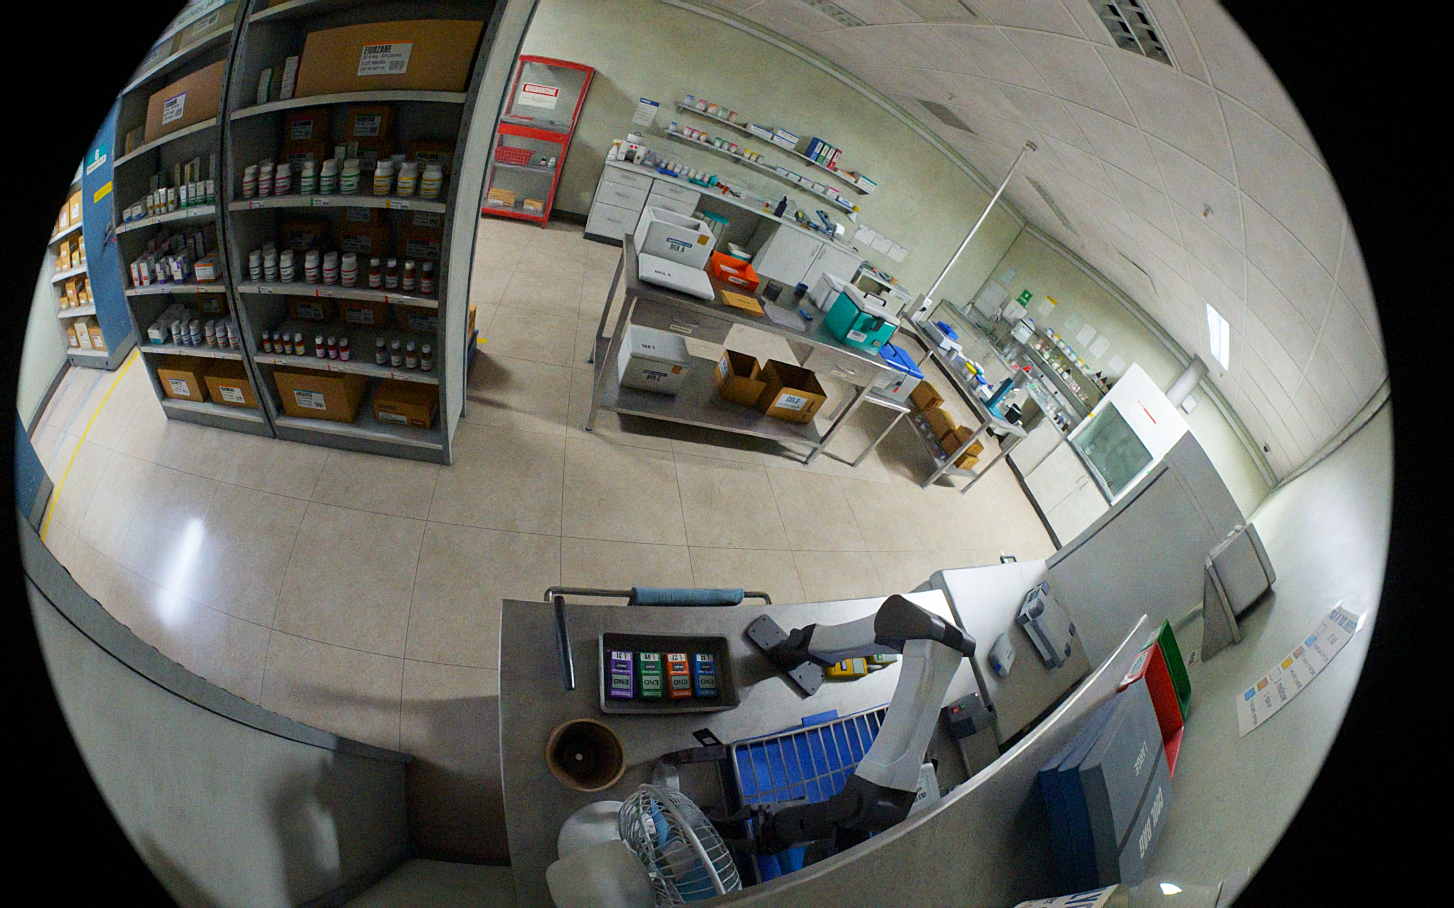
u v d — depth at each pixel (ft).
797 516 7.976
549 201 11.728
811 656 2.303
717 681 2.394
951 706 2.756
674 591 2.854
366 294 3.443
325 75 1.564
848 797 1.171
